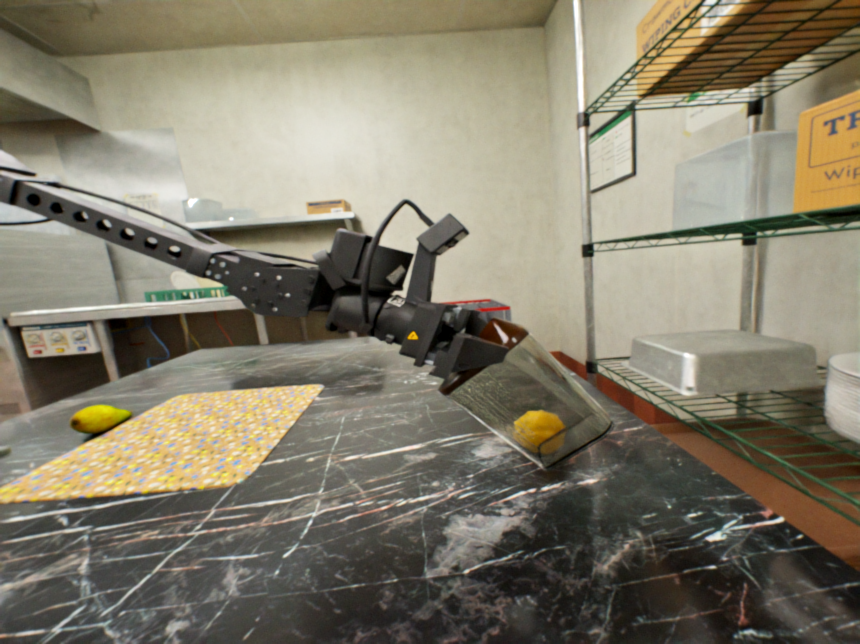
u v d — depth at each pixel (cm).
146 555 33.0
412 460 45.9
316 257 33.3
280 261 38.3
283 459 48.5
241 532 35.1
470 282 258.1
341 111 236.3
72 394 208.7
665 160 136.8
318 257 33.3
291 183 243.1
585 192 98.0
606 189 179.9
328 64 231.3
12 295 182.6
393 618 25.3
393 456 47.2
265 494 41.0
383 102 236.1
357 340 128.9
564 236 236.6
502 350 30.5
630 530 31.7
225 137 237.0
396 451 48.4
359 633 24.4
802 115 49.2
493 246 254.2
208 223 217.2
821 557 27.7
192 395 78.7
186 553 32.9
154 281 248.4
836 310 86.0
